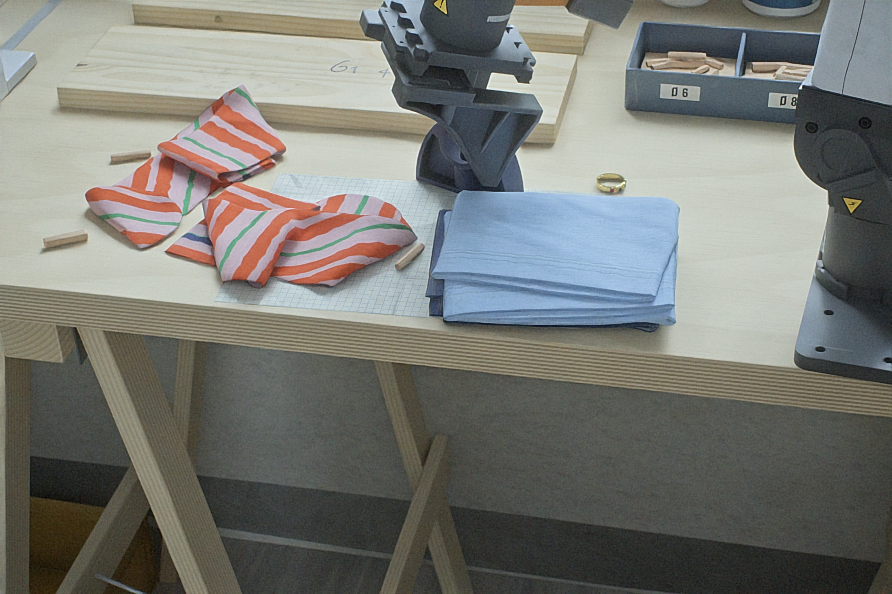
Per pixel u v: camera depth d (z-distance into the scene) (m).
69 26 1.388
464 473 1.858
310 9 1.360
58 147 1.206
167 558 1.916
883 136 0.920
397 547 1.623
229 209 1.087
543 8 1.348
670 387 0.979
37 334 1.090
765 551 1.824
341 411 1.846
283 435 1.887
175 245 1.081
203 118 1.227
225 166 1.148
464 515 1.896
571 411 1.771
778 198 1.114
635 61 1.249
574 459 1.810
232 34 1.323
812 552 1.810
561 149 1.181
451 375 1.780
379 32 1.072
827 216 1.092
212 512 1.986
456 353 1.001
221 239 1.060
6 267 1.068
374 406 1.830
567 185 1.137
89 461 1.984
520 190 1.118
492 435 1.816
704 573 1.863
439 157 1.138
